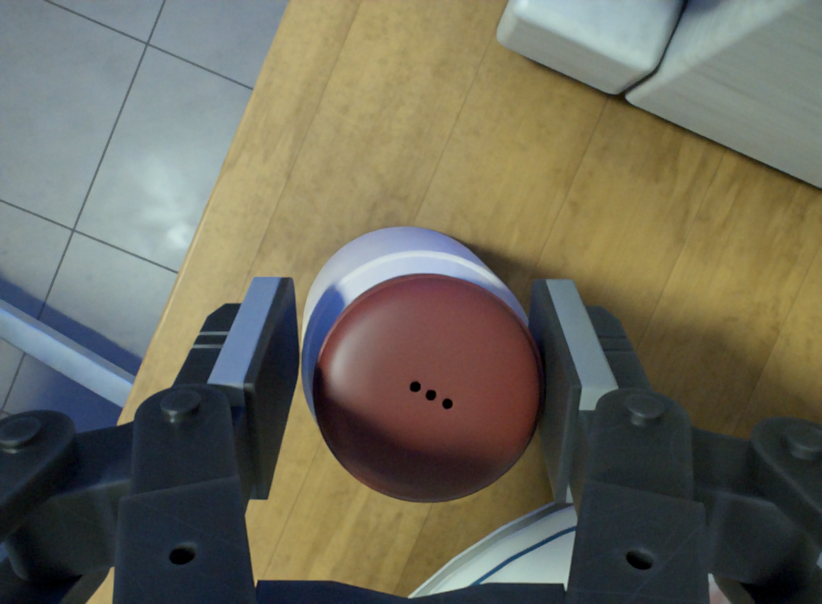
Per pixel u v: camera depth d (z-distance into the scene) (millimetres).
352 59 219
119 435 99
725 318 230
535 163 223
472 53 220
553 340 115
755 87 164
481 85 221
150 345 223
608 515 72
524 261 225
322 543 229
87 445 97
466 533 231
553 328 116
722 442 98
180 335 223
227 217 221
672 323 229
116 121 1089
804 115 168
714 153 226
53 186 1092
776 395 232
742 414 232
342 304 141
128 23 1079
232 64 1090
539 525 204
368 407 116
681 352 230
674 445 90
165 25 1082
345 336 116
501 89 221
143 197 1098
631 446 89
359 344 115
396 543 230
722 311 229
